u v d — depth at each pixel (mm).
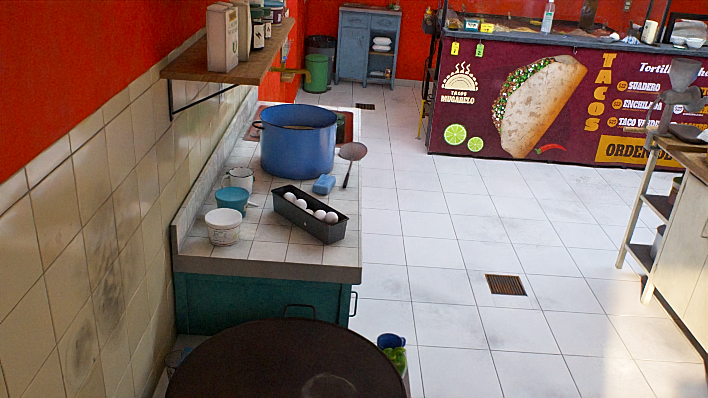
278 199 1988
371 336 2802
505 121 4816
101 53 1170
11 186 876
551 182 4638
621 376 2684
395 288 3173
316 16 6587
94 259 1201
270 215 2001
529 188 4506
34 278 963
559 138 4879
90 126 1137
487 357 2731
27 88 906
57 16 983
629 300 3241
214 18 1495
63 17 1004
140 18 1374
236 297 1823
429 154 4963
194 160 1967
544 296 3213
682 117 4790
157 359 1701
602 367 2729
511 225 3931
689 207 2839
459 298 3136
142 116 1427
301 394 1439
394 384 1493
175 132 1720
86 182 1136
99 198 1204
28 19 895
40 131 955
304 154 2224
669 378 2695
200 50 1756
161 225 1647
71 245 1091
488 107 4765
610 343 2891
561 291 3270
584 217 4123
